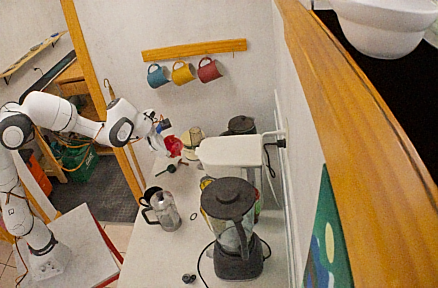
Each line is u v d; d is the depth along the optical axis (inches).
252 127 50.01
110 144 40.04
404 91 8.01
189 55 50.27
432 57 9.90
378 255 4.33
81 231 46.55
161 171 56.54
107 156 121.99
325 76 9.22
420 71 8.98
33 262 37.83
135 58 51.80
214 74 49.45
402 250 4.14
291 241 33.29
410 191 5.08
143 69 53.16
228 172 41.78
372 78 8.83
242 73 52.66
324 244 12.35
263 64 51.29
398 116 7.06
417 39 8.71
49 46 124.27
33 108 30.19
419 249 4.06
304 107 22.05
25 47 106.55
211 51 49.61
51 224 48.21
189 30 48.15
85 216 49.33
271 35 47.83
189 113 58.72
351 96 8.09
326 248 11.89
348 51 10.75
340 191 9.80
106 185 107.46
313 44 11.61
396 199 5.01
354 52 10.64
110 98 57.46
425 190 5.03
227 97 55.96
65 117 33.29
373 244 4.60
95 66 53.03
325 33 12.72
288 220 36.35
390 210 4.84
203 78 50.26
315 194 19.11
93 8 45.76
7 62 95.83
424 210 4.65
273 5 40.98
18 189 34.38
